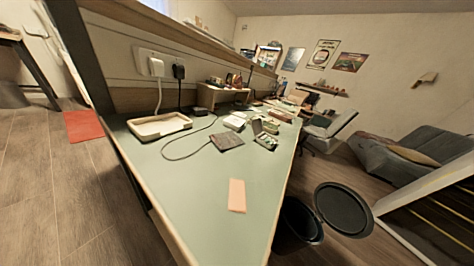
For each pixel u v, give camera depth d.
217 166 0.245
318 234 0.574
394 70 2.133
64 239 0.557
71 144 1.024
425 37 1.860
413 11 1.830
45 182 0.737
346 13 2.238
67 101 1.610
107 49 0.269
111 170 0.903
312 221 0.626
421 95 2.047
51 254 0.512
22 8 1.218
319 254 0.737
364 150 2.029
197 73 0.496
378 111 2.407
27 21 1.266
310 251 0.740
